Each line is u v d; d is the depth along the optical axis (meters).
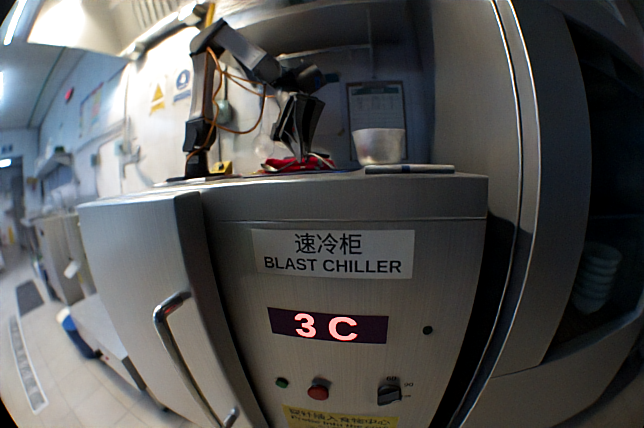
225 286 0.319
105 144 1.221
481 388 0.280
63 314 0.782
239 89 0.936
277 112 0.926
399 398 0.276
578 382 0.226
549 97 0.178
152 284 0.280
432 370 0.283
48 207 1.588
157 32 0.893
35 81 0.822
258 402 0.382
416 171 0.267
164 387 0.382
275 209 0.277
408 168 0.267
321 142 0.918
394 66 0.796
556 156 0.192
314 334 0.304
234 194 0.284
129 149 1.058
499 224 0.313
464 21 0.310
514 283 0.256
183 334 0.289
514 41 0.188
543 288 0.225
